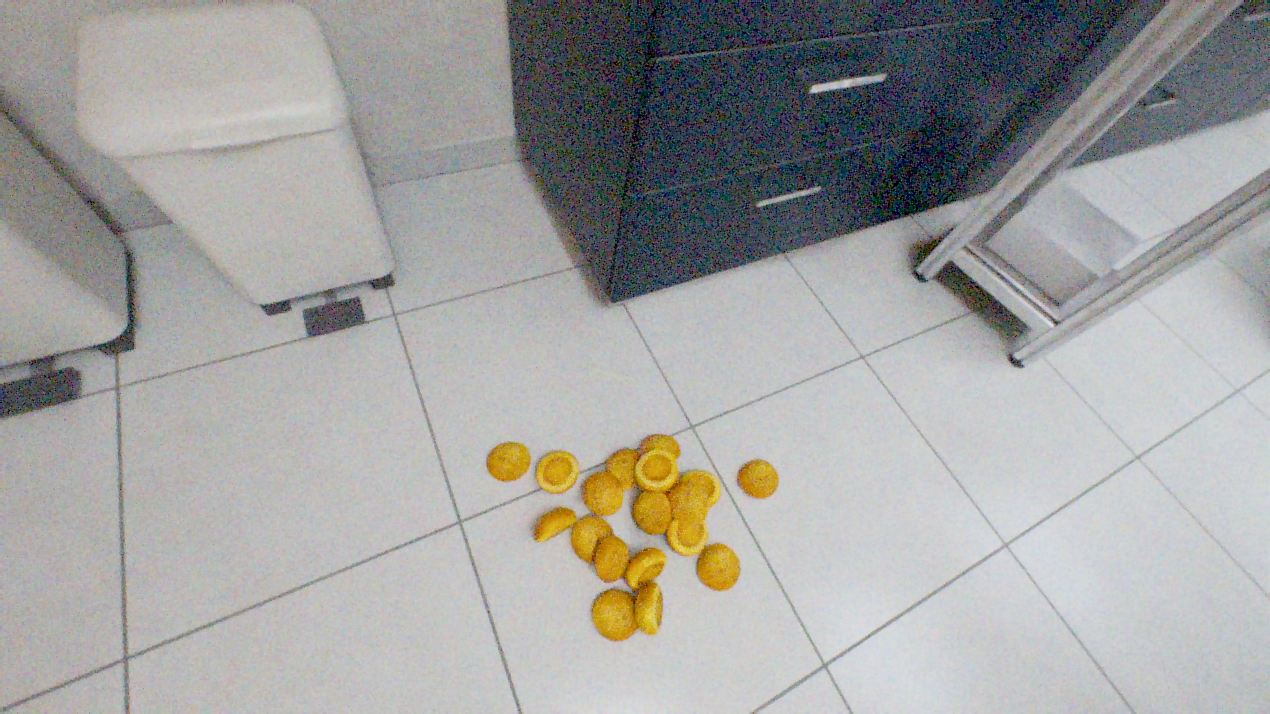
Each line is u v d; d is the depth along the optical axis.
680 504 0.857
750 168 0.839
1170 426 1.197
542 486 0.878
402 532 0.833
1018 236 1.133
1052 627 0.914
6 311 0.750
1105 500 1.066
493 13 1.013
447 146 1.196
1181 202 1.702
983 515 1.007
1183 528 1.060
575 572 0.841
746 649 0.822
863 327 1.209
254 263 0.865
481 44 1.051
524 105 1.103
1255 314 1.458
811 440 1.033
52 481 0.794
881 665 0.840
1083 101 0.902
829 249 1.328
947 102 0.935
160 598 0.740
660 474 0.870
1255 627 0.973
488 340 1.038
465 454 0.913
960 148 1.105
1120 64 0.844
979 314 1.290
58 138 0.875
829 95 0.776
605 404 1.005
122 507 0.791
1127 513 1.058
